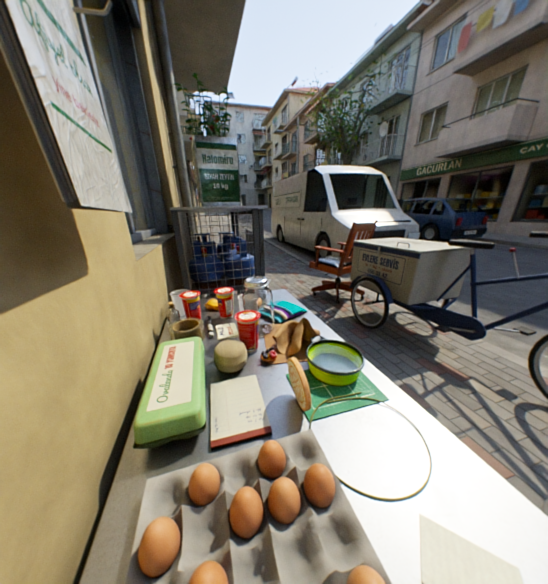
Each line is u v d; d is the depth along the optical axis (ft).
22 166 0.837
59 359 0.899
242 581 0.734
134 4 3.837
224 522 0.859
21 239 0.789
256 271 4.191
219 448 1.189
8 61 0.608
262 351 1.902
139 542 0.801
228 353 1.663
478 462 1.089
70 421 0.916
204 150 3.750
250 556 0.780
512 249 4.530
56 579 0.751
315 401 1.456
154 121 4.737
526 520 0.882
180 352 1.666
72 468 0.893
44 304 0.857
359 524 0.830
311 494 0.888
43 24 0.724
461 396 4.685
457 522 0.883
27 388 0.735
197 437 1.255
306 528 0.826
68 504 0.847
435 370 5.464
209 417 1.377
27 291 0.786
